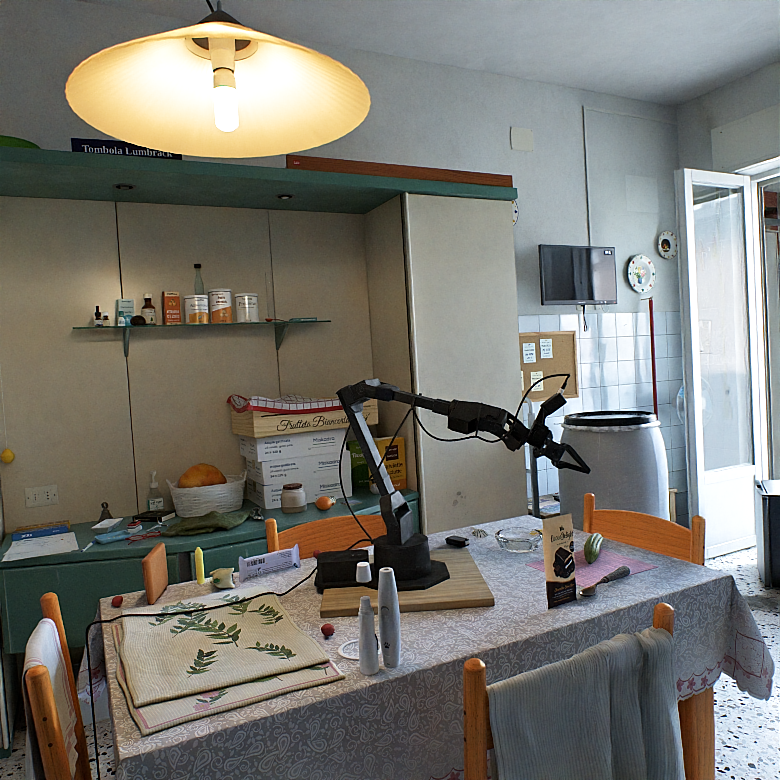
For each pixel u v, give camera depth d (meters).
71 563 2.163
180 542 2.223
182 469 2.805
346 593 1.351
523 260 3.643
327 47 3.110
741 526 3.893
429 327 2.878
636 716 0.945
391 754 1.006
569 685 0.899
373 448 1.455
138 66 1.141
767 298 4.258
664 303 4.149
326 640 1.165
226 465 2.889
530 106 3.659
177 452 2.795
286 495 2.578
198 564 1.512
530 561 1.544
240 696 0.968
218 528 2.394
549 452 1.269
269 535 1.760
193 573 2.217
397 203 2.858
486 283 3.013
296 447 2.728
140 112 1.263
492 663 1.091
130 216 2.703
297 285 3.031
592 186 3.870
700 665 1.326
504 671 1.102
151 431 2.747
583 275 3.579
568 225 3.788
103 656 1.456
